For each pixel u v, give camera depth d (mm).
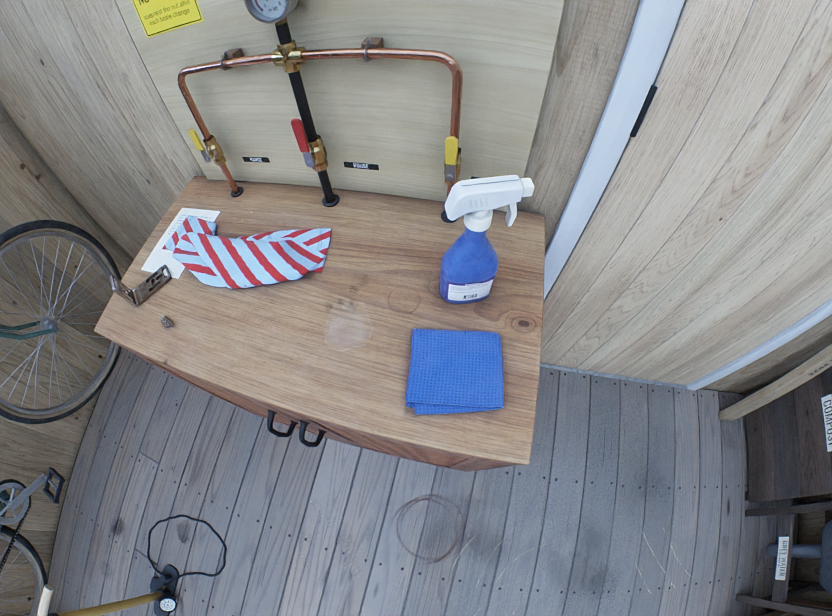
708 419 1106
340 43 402
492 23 341
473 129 487
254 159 635
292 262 555
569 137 478
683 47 299
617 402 1187
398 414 446
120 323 526
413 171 590
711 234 539
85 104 559
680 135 407
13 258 745
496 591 873
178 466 1088
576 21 326
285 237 607
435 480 1085
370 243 596
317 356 491
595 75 380
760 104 304
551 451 1113
